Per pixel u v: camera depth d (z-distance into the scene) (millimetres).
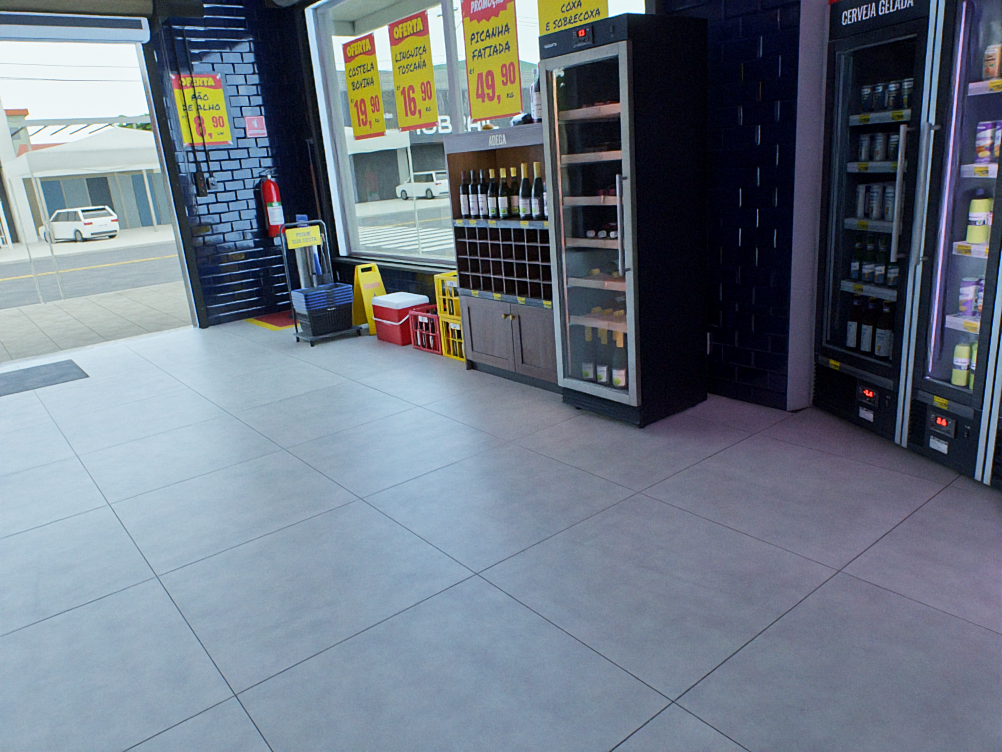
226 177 7183
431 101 5812
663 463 3289
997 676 1873
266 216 7380
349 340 6199
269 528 2996
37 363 6339
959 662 1932
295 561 2723
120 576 2723
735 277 3825
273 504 3213
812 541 2561
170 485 3512
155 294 9833
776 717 1802
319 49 6940
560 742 1782
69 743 1915
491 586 2457
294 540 2880
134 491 3478
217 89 6986
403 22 5853
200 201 7071
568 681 1985
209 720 1955
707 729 1783
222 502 3277
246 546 2865
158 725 1952
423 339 5613
